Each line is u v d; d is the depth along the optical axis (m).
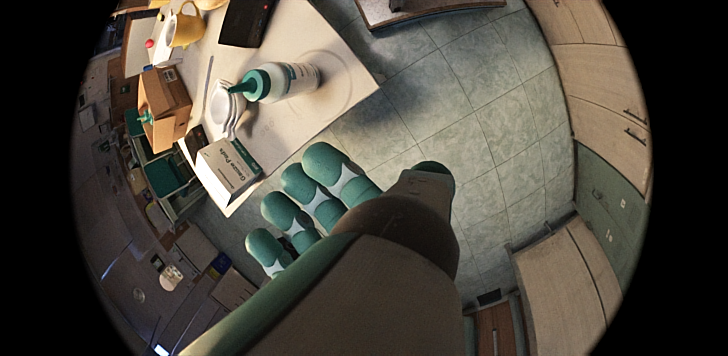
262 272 2.608
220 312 2.357
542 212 1.010
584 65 0.272
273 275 0.076
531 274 0.833
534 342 0.387
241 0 0.191
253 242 0.074
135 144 0.929
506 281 1.470
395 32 0.799
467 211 1.183
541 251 0.893
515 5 0.483
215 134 0.402
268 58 0.283
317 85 0.287
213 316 2.202
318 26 0.242
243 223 1.965
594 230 0.476
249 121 0.356
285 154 0.372
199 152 0.286
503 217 1.129
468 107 0.889
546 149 0.816
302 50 0.267
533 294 0.695
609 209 0.307
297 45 0.264
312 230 0.091
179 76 0.341
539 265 0.825
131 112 0.730
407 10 0.603
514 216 1.100
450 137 0.994
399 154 1.120
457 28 0.699
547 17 0.333
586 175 0.571
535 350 0.329
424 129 1.014
